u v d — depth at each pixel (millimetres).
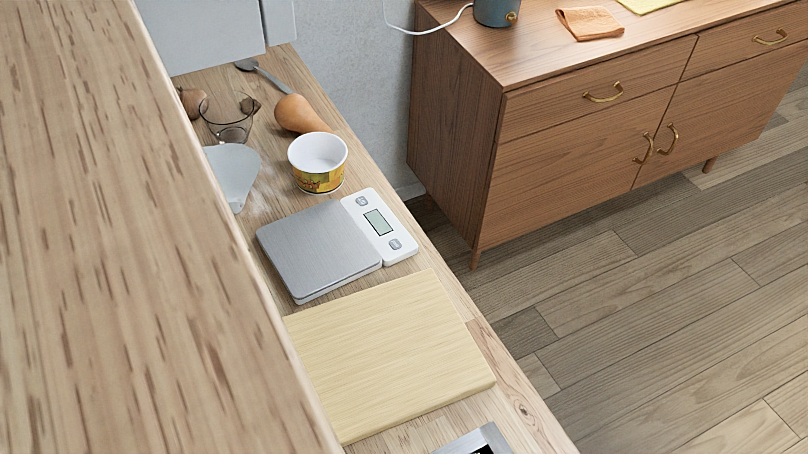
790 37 1854
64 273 98
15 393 85
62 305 94
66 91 128
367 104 1879
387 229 980
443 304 891
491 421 797
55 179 111
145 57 136
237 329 93
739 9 1678
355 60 1742
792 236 2227
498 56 1500
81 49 137
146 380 87
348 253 936
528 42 1543
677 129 1921
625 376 1846
